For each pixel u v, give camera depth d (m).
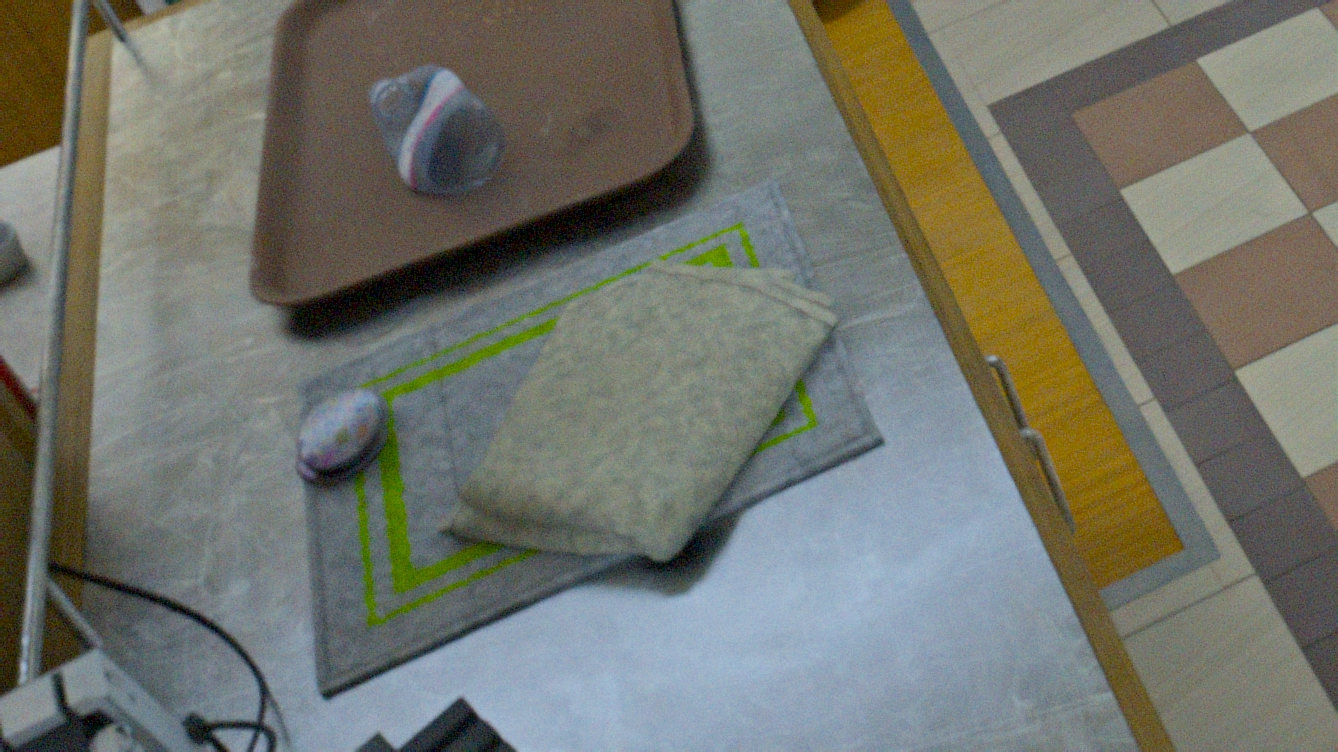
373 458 1.306
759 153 1.485
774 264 1.377
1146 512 2.459
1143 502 2.472
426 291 1.441
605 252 1.426
